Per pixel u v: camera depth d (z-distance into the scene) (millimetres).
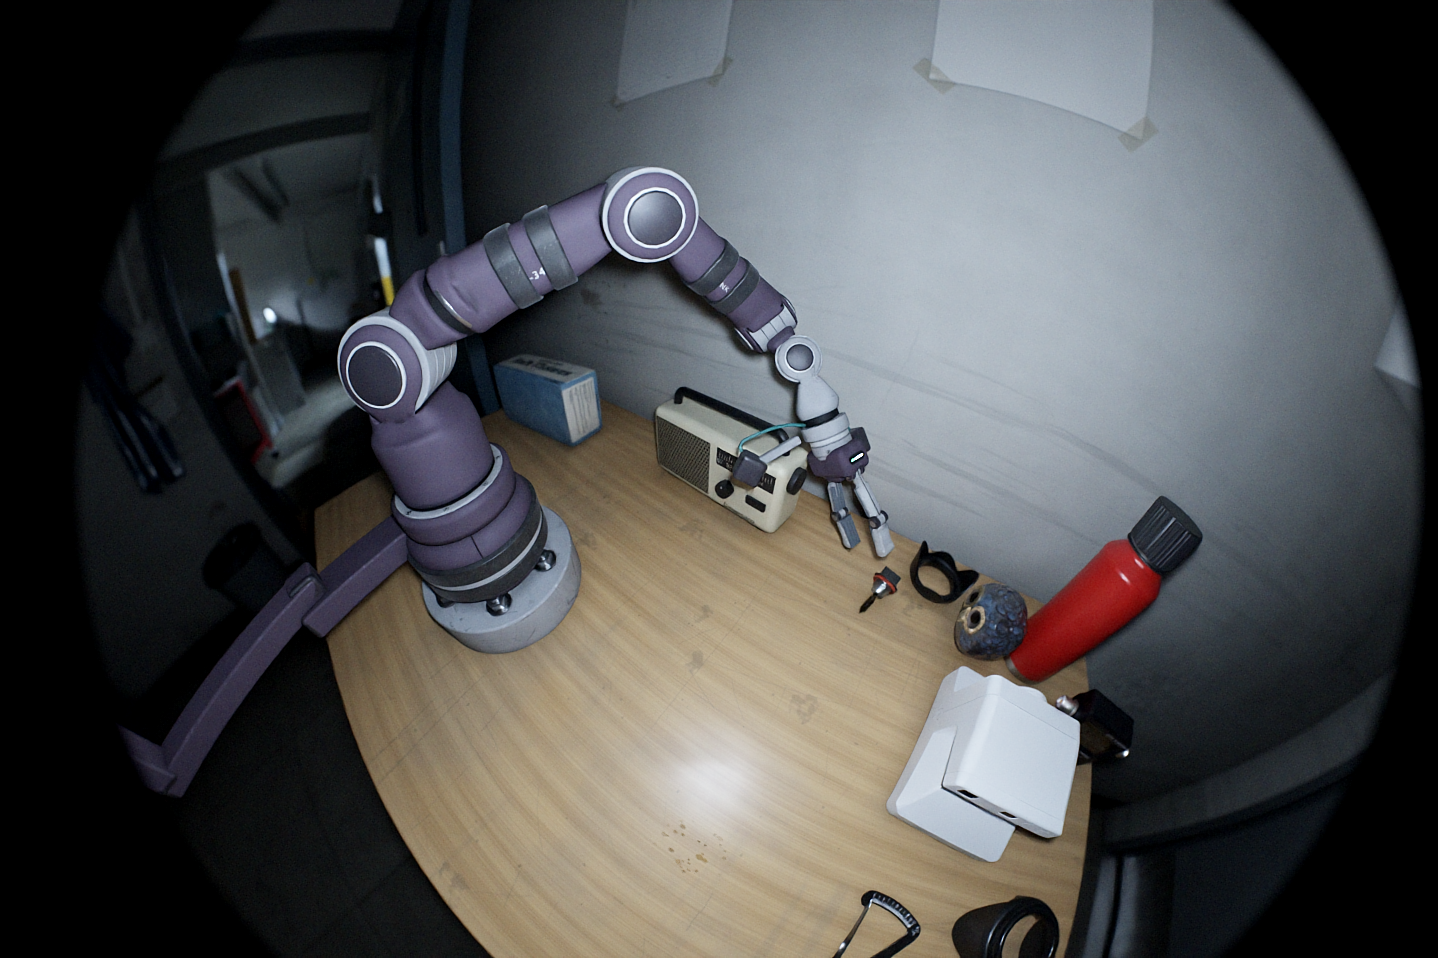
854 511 478
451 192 355
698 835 159
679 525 404
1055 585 341
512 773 165
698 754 209
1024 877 106
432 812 116
